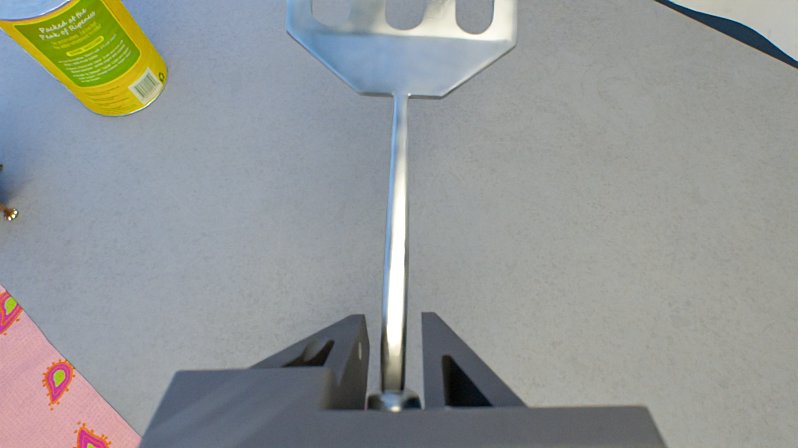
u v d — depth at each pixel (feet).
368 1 0.496
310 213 1.067
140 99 1.145
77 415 0.895
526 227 1.059
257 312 0.978
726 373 0.941
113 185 1.088
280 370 0.264
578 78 1.224
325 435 0.228
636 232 1.057
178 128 1.151
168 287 0.996
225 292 0.993
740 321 0.982
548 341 0.961
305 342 0.352
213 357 0.942
